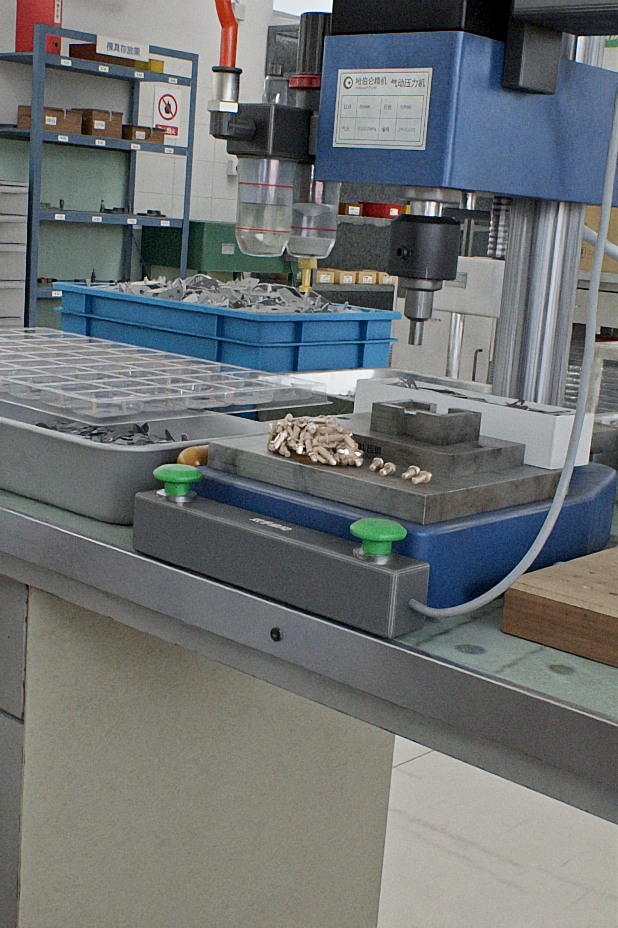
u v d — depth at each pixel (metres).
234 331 1.282
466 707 0.652
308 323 1.309
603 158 0.856
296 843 1.299
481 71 0.740
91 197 6.806
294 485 0.782
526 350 0.907
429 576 0.719
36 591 0.994
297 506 0.765
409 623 0.695
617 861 2.054
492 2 0.739
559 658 0.684
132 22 6.794
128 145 6.323
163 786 1.139
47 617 1.007
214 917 1.225
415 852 2.032
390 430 0.821
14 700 1.018
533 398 0.913
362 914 1.412
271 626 0.739
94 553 0.842
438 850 2.044
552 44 0.763
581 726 0.608
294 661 0.730
